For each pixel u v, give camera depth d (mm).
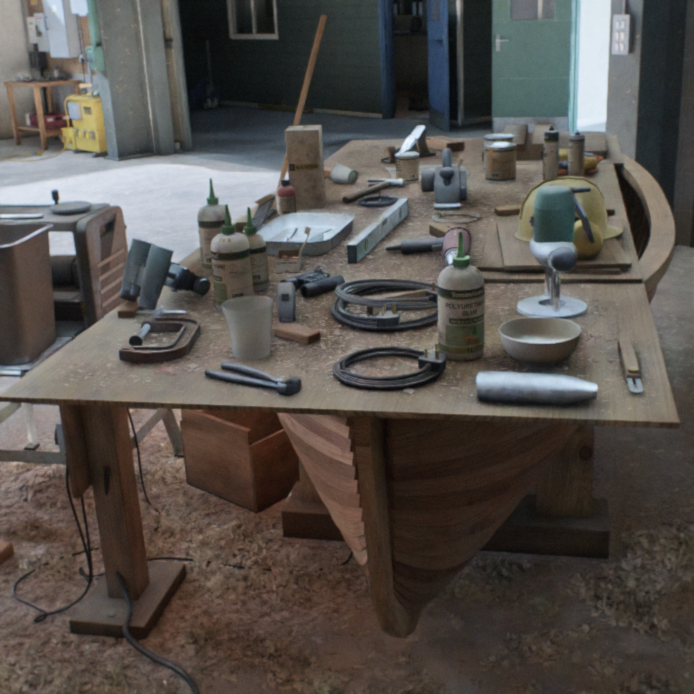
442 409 1714
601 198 2622
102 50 10345
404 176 3656
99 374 1956
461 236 1880
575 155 3155
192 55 15983
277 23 14146
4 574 3040
